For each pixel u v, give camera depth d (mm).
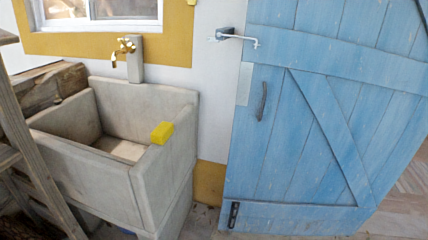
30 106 779
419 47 588
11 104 409
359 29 596
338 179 941
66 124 934
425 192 1586
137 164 594
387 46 608
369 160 867
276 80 725
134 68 972
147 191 617
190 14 836
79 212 974
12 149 452
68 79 976
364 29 593
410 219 1318
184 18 850
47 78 845
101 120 1207
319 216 1071
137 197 622
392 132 779
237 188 1018
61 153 631
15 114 424
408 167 1939
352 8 566
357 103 733
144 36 931
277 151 882
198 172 1283
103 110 1161
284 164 916
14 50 1189
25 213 784
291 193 1011
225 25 831
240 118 817
